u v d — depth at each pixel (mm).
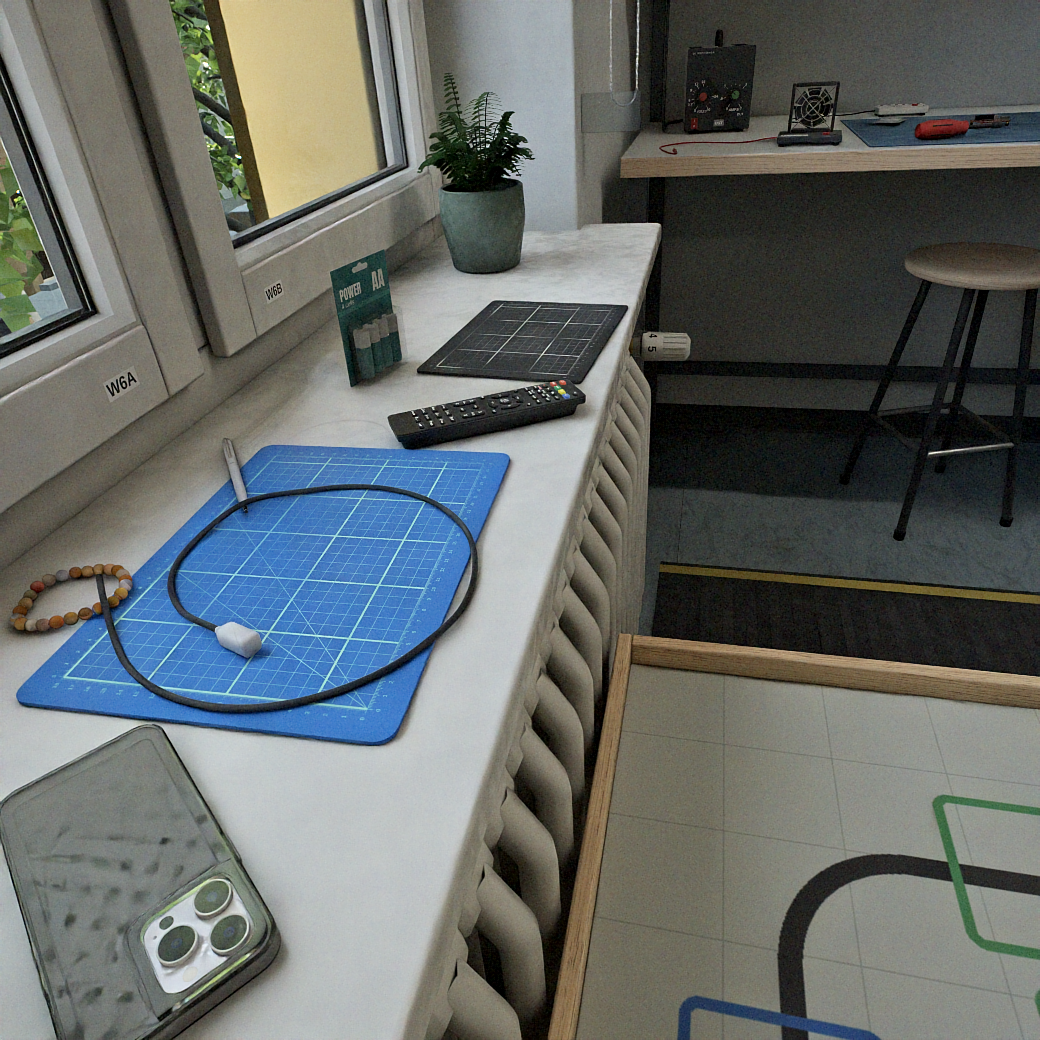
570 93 1180
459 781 348
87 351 558
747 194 2056
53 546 540
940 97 1845
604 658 826
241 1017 269
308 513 550
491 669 408
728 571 1800
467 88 1208
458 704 388
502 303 949
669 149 1538
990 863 620
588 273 1054
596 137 1417
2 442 490
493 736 370
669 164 1461
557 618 711
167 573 497
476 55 1180
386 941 288
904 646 1553
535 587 466
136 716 392
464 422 630
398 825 330
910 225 2010
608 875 632
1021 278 1533
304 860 319
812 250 2097
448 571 480
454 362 787
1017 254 1670
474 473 586
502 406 648
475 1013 429
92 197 554
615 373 756
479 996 432
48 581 493
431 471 593
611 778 688
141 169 592
